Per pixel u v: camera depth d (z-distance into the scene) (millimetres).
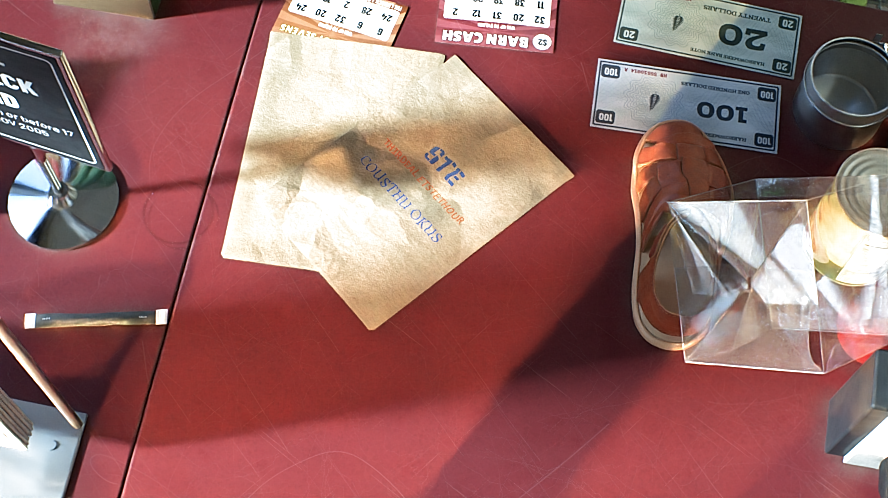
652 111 1181
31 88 940
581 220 1141
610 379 1089
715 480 1059
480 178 1152
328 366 1087
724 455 1067
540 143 1166
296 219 1132
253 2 1214
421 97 1177
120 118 1167
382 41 1201
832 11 1226
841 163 1167
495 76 1191
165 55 1191
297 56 1191
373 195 1142
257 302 1106
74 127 978
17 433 985
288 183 1144
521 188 1149
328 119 1169
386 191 1143
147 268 1115
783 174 1162
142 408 1071
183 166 1151
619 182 1155
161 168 1149
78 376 1079
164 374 1081
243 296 1108
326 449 1062
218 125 1166
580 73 1194
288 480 1052
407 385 1083
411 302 1109
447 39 1202
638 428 1074
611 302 1114
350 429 1068
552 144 1167
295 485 1050
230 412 1071
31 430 1015
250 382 1081
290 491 1048
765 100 1188
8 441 989
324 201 1138
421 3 1217
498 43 1202
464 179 1151
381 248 1124
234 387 1079
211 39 1198
